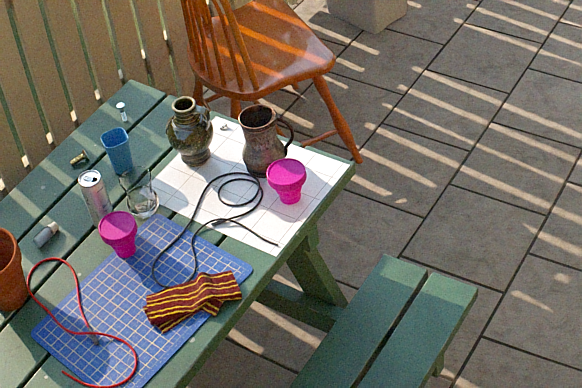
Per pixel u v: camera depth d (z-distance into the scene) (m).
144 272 1.773
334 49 3.664
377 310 2.084
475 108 3.376
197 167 2.047
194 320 1.681
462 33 3.769
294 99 3.401
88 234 1.864
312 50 2.885
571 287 2.690
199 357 1.614
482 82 3.504
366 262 2.757
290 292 2.160
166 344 1.626
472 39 3.735
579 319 2.588
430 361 1.967
